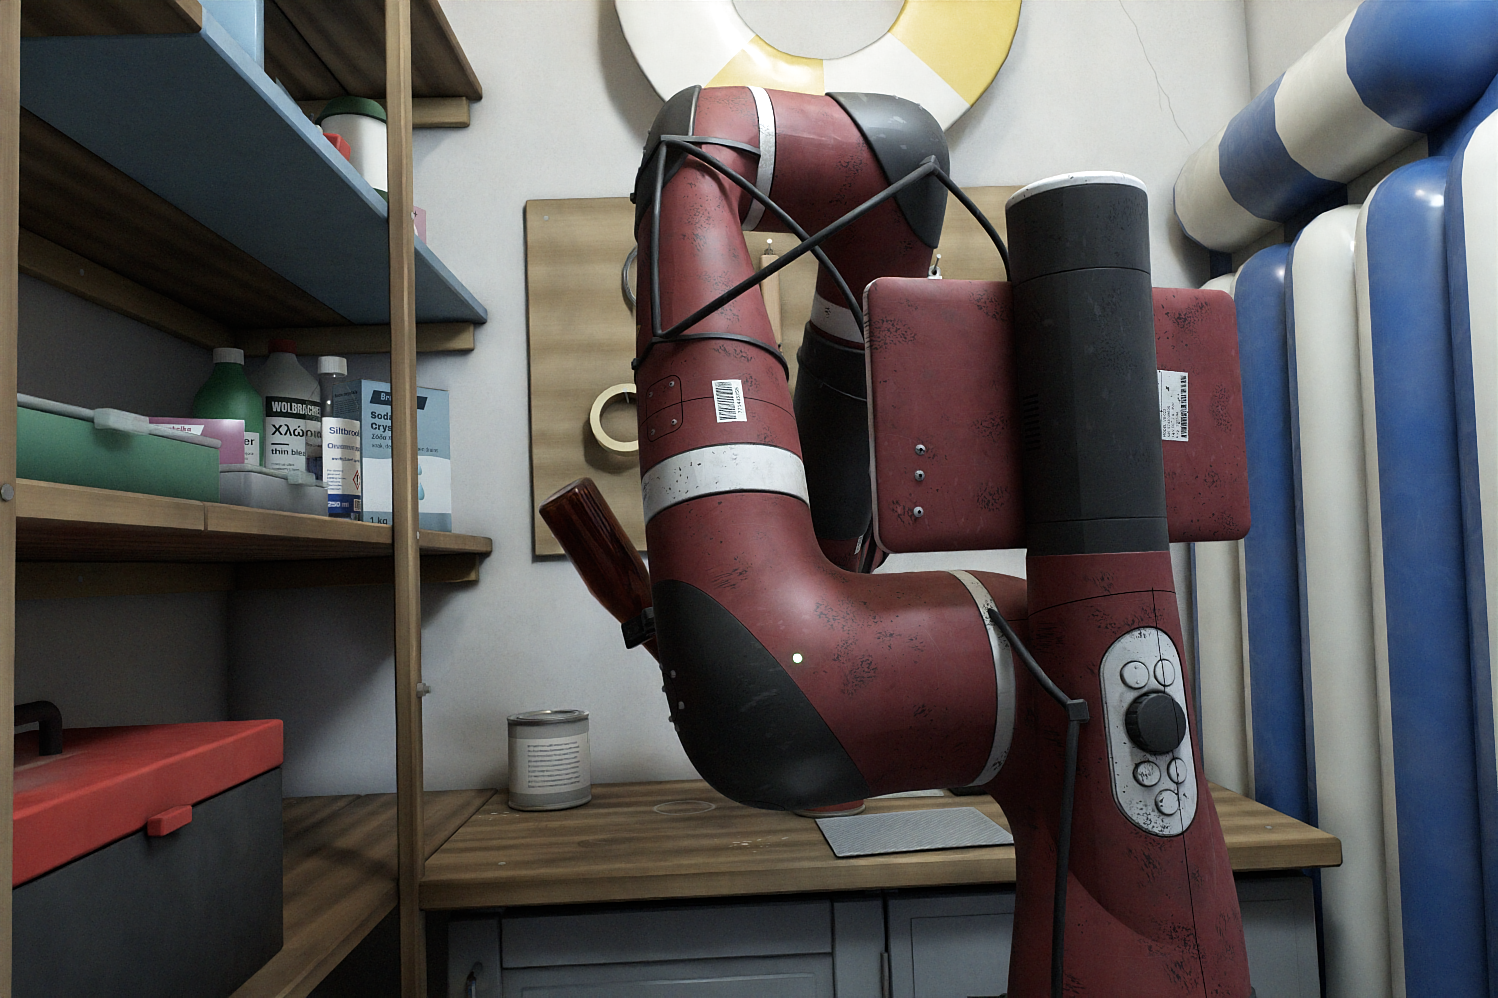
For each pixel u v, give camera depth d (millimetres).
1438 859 1029
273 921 882
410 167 1155
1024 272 631
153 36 738
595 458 1583
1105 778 583
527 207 1607
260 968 860
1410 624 1058
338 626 1571
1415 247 1064
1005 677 627
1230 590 1473
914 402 627
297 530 865
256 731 863
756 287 727
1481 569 949
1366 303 1115
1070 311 609
